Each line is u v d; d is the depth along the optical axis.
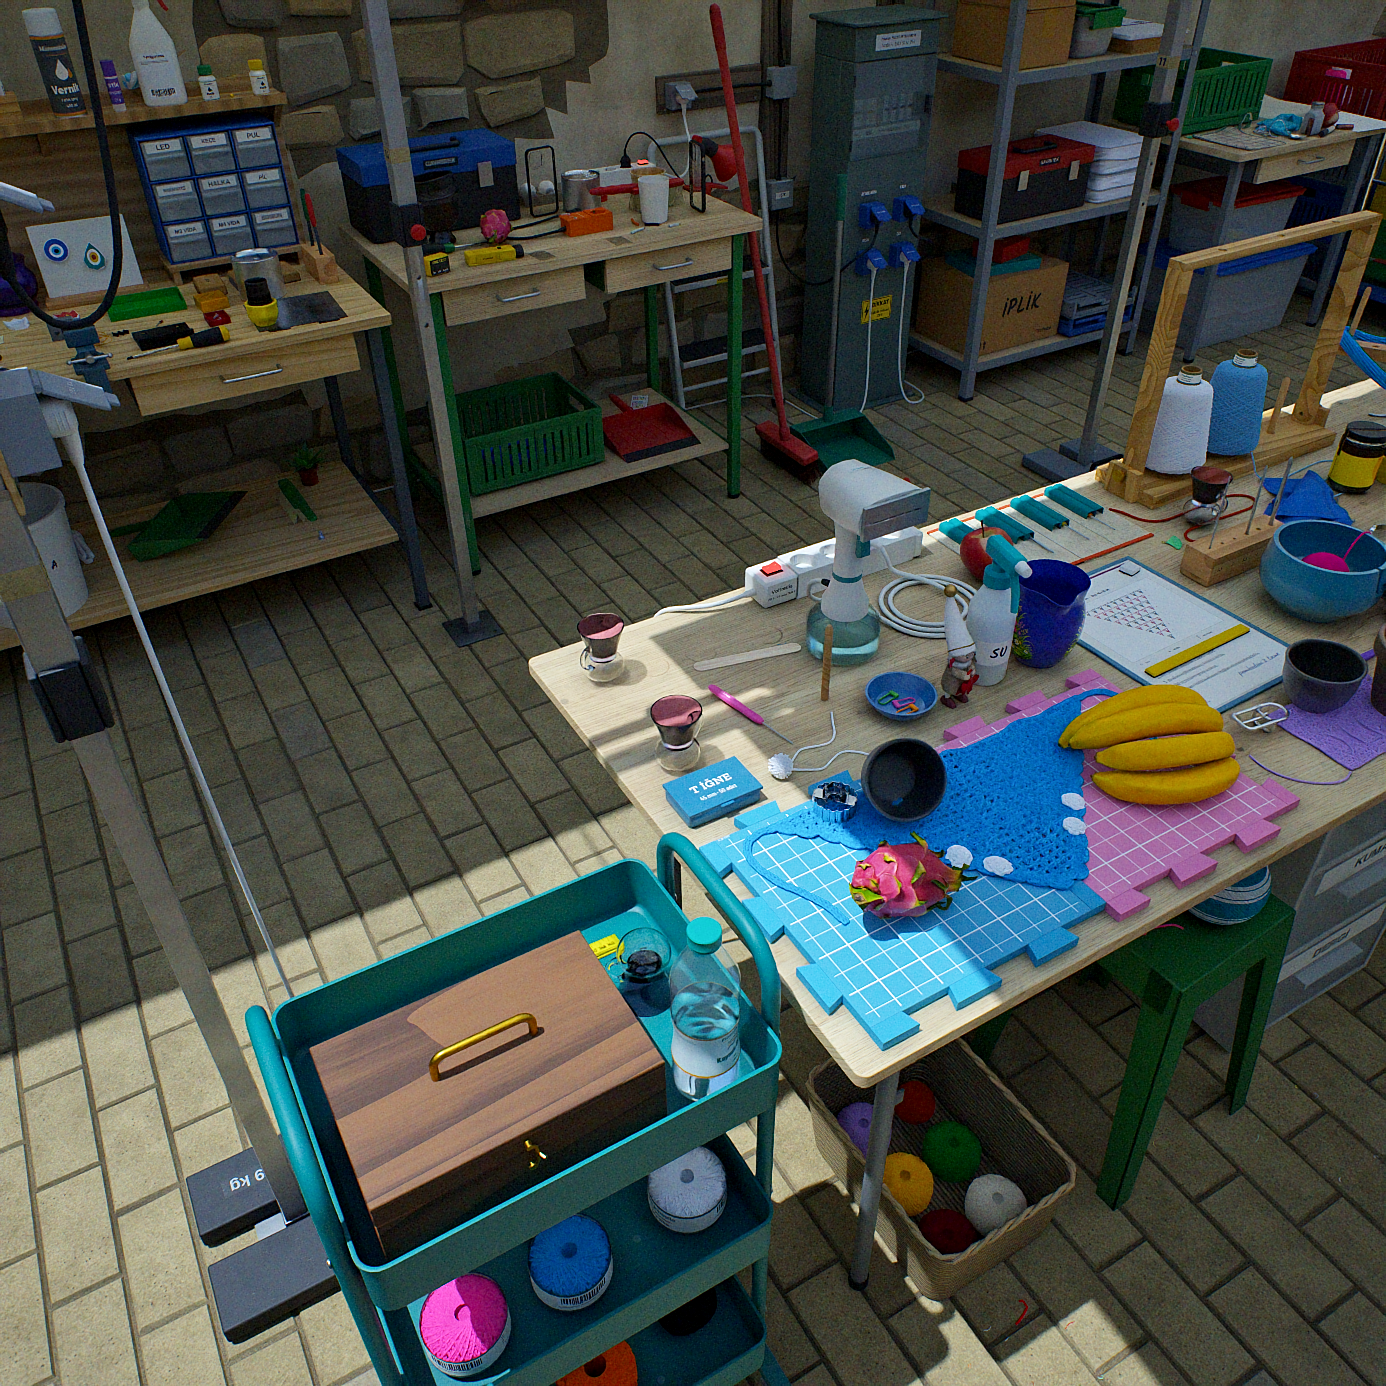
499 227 2.786
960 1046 1.762
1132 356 4.279
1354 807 1.304
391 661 2.838
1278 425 2.034
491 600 3.047
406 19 2.952
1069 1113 1.837
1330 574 1.519
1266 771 1.354
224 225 2.700
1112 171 3.808
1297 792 1.325
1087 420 3.452
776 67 3.464
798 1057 1.927
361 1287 0.961
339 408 3.191
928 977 1.112
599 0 3.160
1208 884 1.216
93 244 2.604
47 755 2.581
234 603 3.057
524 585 3.102
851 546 1.452
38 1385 1.550
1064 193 3.756
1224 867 1.235
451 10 2.980
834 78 3.372
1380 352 2.021
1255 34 4.413
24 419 0.941
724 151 3.182
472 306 2.743
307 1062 1.122
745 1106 1.048
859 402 3.955
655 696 1.487
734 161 3.190
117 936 2.159
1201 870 1.216
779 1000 1.053
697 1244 1.257
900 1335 1.577
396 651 2.871
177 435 3.200
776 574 1.636
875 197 3.549
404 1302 0.934
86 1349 1.581
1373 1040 1.935
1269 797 1.302
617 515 3.397
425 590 2.991
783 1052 1.935
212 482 3.309
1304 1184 1.737
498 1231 0.949
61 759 2.567
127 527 2.938
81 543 2.876
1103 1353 1.555
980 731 1.402
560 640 2.896
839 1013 1.096
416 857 2.308
